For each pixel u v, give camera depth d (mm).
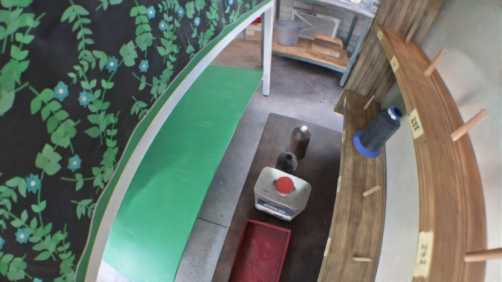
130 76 208
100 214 250
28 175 102
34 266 114
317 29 1294
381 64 271
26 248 101
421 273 79
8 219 75
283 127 577
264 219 486
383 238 268
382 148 324
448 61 117
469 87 91
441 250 74
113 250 810
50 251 141
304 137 448
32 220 111
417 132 112
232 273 434
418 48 168
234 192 1144
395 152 286
